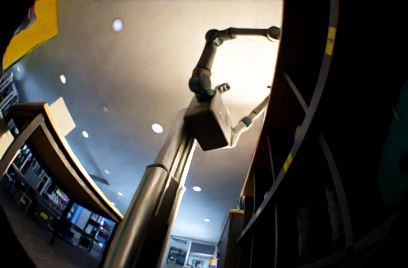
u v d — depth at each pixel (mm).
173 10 1641
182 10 1630
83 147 4329
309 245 270
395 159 95
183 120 931
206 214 4993
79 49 2110
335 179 201
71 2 1494
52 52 2162
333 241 185
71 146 4528
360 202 149
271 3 1377
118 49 2071
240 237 802
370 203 141
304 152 326
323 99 242
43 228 1417
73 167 795
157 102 2575
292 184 464
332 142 248
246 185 1019
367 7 102
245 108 2353
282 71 541
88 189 928
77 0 1490
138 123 2952
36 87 3112
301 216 343
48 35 1656
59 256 771
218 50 1898
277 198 460
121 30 1867
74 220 5095
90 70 2366
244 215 995
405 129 76
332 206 236
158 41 1936
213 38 815
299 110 623
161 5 1608
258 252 572
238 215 1062
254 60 1886
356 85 232
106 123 3136
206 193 4079
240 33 747
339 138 256
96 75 2418
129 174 4279
